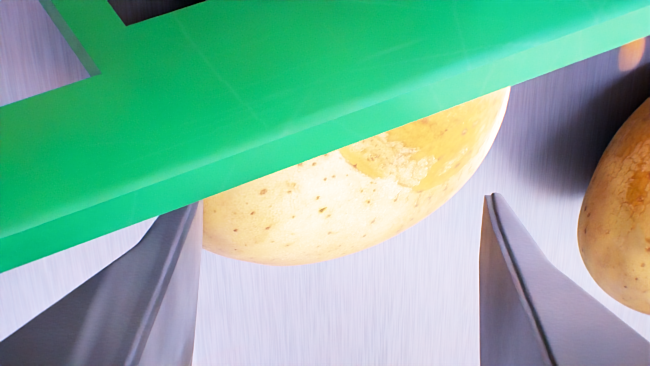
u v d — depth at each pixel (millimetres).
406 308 443
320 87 213
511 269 231
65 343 202
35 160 202
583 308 219
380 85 213
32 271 363
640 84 435
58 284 370
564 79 417
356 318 435
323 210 310
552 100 420
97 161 202
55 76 333
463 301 455
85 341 203
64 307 211
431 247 432
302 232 313
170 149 204
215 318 405
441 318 455
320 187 307
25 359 197
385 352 451
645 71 433
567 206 452
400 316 444
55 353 199
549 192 444
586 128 435
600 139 441
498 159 424
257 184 305
